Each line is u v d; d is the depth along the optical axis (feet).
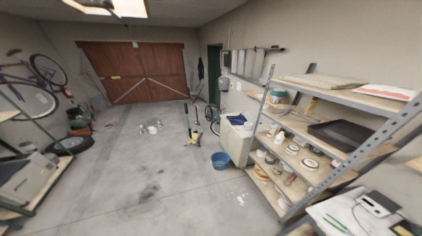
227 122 6.183
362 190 3.148
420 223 2.567
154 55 12.348
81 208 5.015
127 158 7.330
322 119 3.582
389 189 2.859
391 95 1.959
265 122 6.242
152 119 11.445
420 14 2.076
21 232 4.348
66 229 4.428
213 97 14.214
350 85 2.562
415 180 2.502
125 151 7.833
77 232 4.357
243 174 6.436
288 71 4.478
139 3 7.726
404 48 2.281
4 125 6.006
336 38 3.100
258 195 5.509
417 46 2.164
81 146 7.553
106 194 5.505
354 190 3.147
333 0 2.993
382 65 2.551
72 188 5.732
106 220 4.668
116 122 10.934
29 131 6.962
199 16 8.050
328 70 3.397
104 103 13.428
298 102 4.399
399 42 2.314
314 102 3.581
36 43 8.661
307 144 4.055
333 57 3.237
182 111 12.973
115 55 11.508
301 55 3.948
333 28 3.108
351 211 2.734
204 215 4.829
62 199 5.310
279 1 4.198
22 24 8.034
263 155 5.186
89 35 10.341
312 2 3.377
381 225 2.518
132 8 7.769
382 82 2.601
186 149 8.025
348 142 2.641
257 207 5.087
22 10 7.059
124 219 4.699
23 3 5.966
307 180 3.106
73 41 10.290
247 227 4.511
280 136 4.009
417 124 2.337
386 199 2.691
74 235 4.287
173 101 15.468
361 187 3.217
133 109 13.328
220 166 6.274
